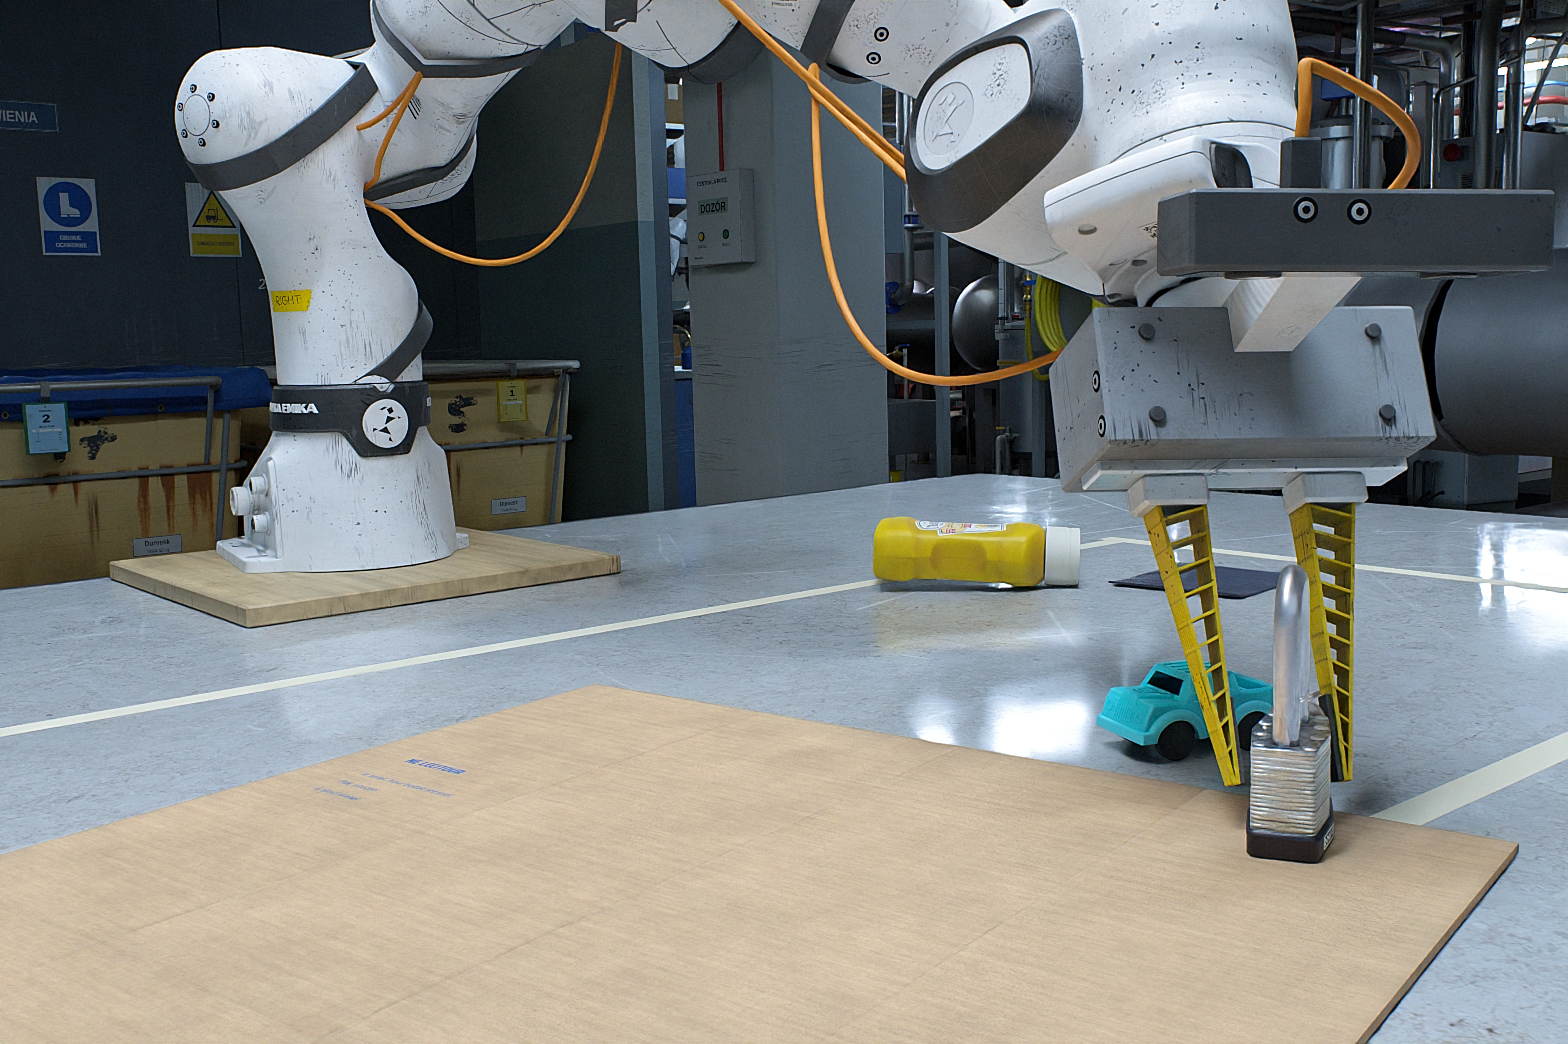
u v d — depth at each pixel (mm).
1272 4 612
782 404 4949
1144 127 601
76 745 731
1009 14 825
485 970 450
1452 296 2883
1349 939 457
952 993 426
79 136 6031
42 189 5963
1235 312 570
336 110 1104
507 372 5625
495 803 609
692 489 6344
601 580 1169
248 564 1153
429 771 656
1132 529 1371
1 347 5919
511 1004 427
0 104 5851
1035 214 669
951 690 791
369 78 1138
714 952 458
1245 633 913
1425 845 535
